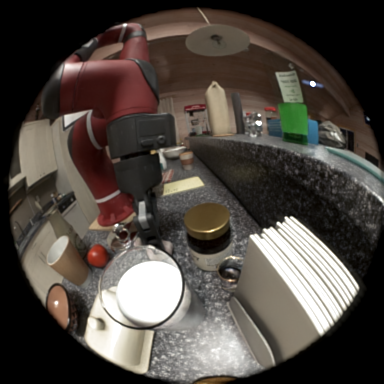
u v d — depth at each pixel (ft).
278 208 0.643
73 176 4.435
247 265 0.238
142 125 0.413
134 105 0.357
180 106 6.811
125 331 0.193
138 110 0.377
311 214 0.375
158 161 0.555
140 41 0.296
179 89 6.099
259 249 0.181
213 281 0.583
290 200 0.523
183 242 0.902
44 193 2.789
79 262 0.501
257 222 1.014
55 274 1.510
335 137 0.468
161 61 3.350
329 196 0.205
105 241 0.969
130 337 0.180
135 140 0.418
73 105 0.187
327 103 4.380
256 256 0.193
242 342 0.205
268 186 0.716
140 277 0.267
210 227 0.478
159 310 0.181
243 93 6.649
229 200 1.317
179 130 7.615
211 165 2.252
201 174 2.216
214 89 1.414
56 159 3.270
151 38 1.252
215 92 1.441
